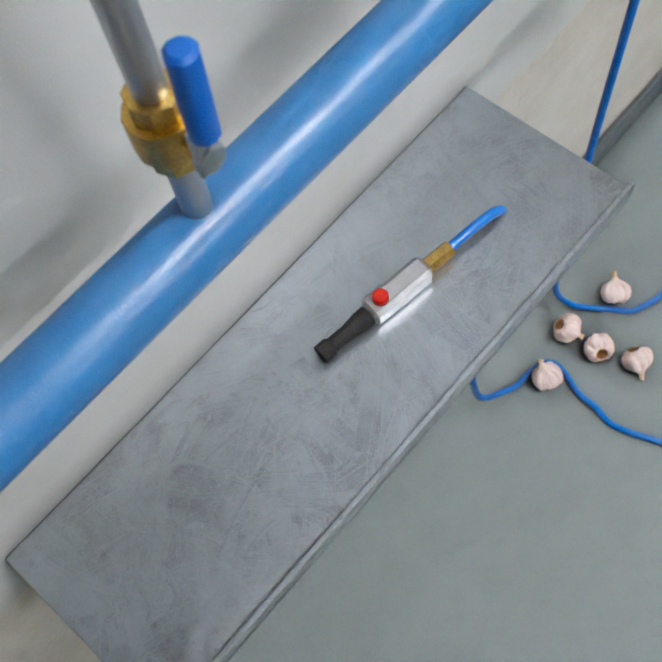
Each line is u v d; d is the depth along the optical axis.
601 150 1.979
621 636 1.639
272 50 0.793
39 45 0.591
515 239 1.071
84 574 0.957
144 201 0.781
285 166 0.658
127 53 0.487
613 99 1.854
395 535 1.741
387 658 1.656
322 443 0.992
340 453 0.986
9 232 0.675
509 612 1.670
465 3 0.713
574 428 1.795
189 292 0.644
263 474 0.984
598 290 1.907
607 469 1.759
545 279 1.035
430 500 1.762
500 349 1.873
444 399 0.988
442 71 1.084
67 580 0.956
